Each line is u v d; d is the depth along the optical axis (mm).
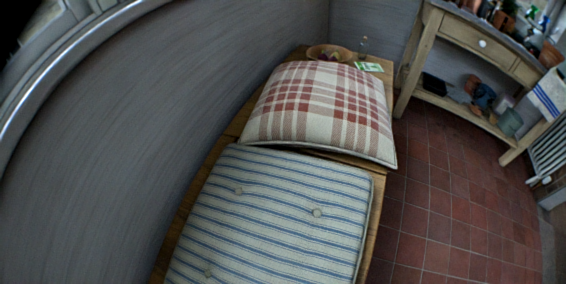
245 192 355
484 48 468
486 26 363
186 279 284
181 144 369
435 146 1033
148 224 327
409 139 1049
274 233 307
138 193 285
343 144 391
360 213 336
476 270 719
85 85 115
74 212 151
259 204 332
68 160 127
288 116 371
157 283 318
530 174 939
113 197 228
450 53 874
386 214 859
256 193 345
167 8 168
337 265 295
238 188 363
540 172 768
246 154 391
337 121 372
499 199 876
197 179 420
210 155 448
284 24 555
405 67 1058
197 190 408
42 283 80
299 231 313
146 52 188
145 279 330
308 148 447
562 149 524
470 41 484
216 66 370
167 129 314
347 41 1134
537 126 584
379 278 744
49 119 78
